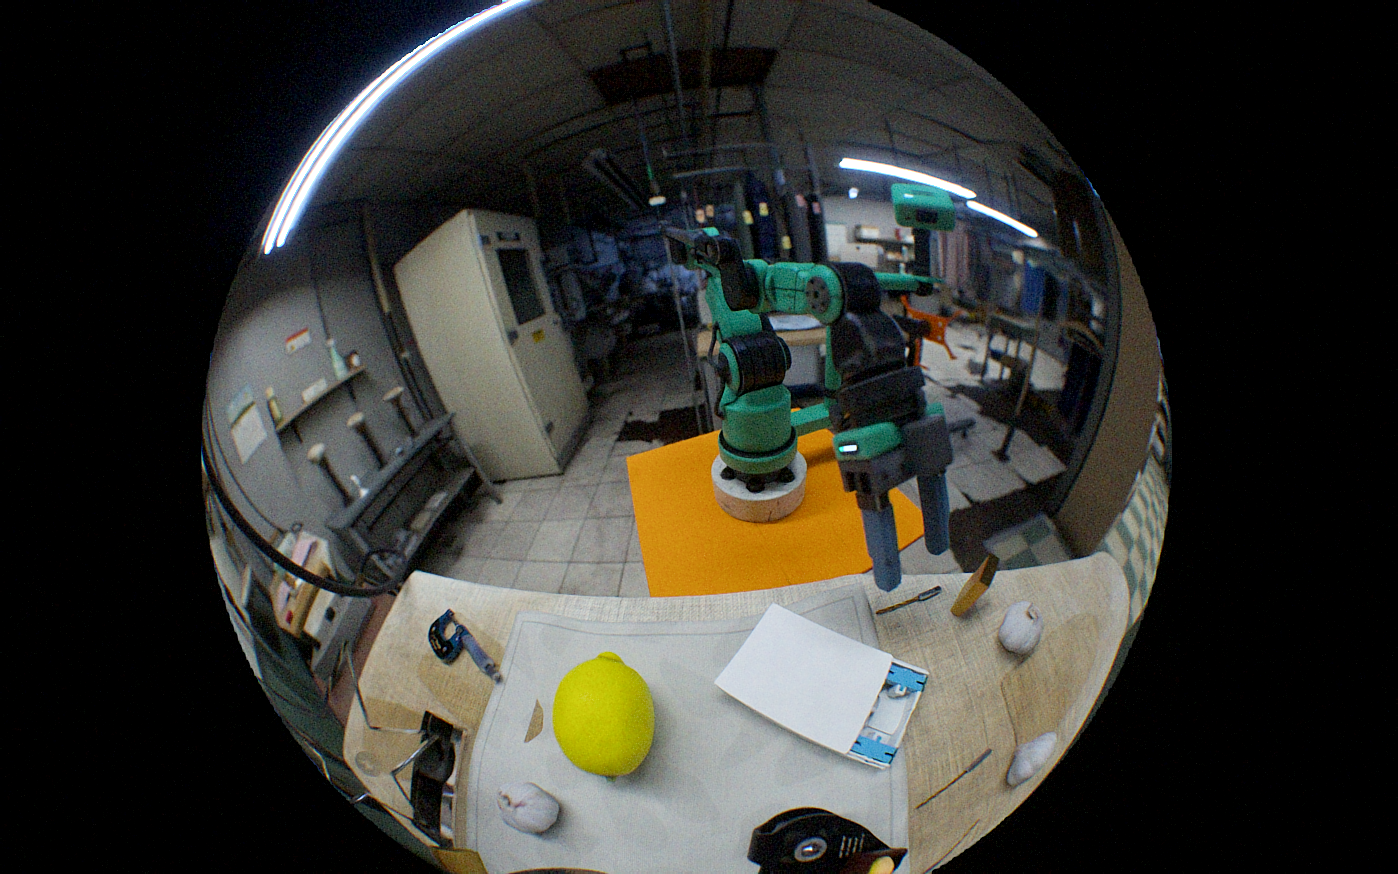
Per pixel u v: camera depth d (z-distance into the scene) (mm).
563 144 1500
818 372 2014
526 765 125
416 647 213
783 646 182
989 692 95
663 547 393
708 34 379
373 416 1278
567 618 255
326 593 261
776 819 80
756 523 397
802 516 389
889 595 210
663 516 442
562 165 1917
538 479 2173
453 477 1726
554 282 3050
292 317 469
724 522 411
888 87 566
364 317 1098
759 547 363
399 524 1424
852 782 92
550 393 1999
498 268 1363
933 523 152
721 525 407
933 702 118
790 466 413
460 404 1784
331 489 896
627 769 107
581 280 3441
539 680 198
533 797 88
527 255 1669
